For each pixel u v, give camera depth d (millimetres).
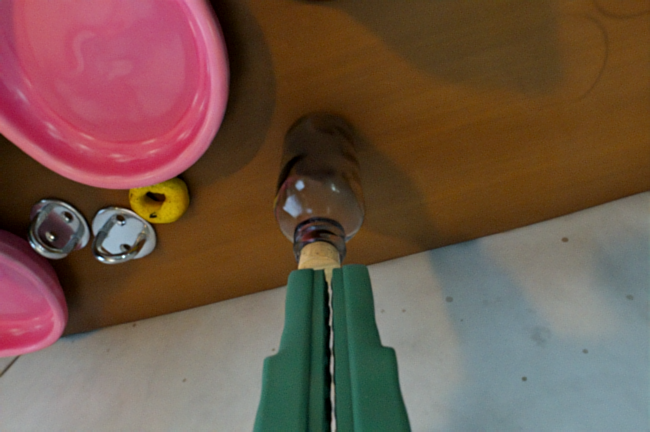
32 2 164
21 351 278
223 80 167
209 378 245
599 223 243
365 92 203
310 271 119
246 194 237
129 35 174
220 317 286
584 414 163
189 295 287
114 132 202
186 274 274
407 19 183
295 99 204
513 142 221
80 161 195
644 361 172
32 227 224
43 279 239
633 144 223
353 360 87
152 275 274
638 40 188
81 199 236
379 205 244
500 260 248
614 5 179
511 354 198
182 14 169
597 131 218
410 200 243
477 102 207
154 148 203
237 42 187
